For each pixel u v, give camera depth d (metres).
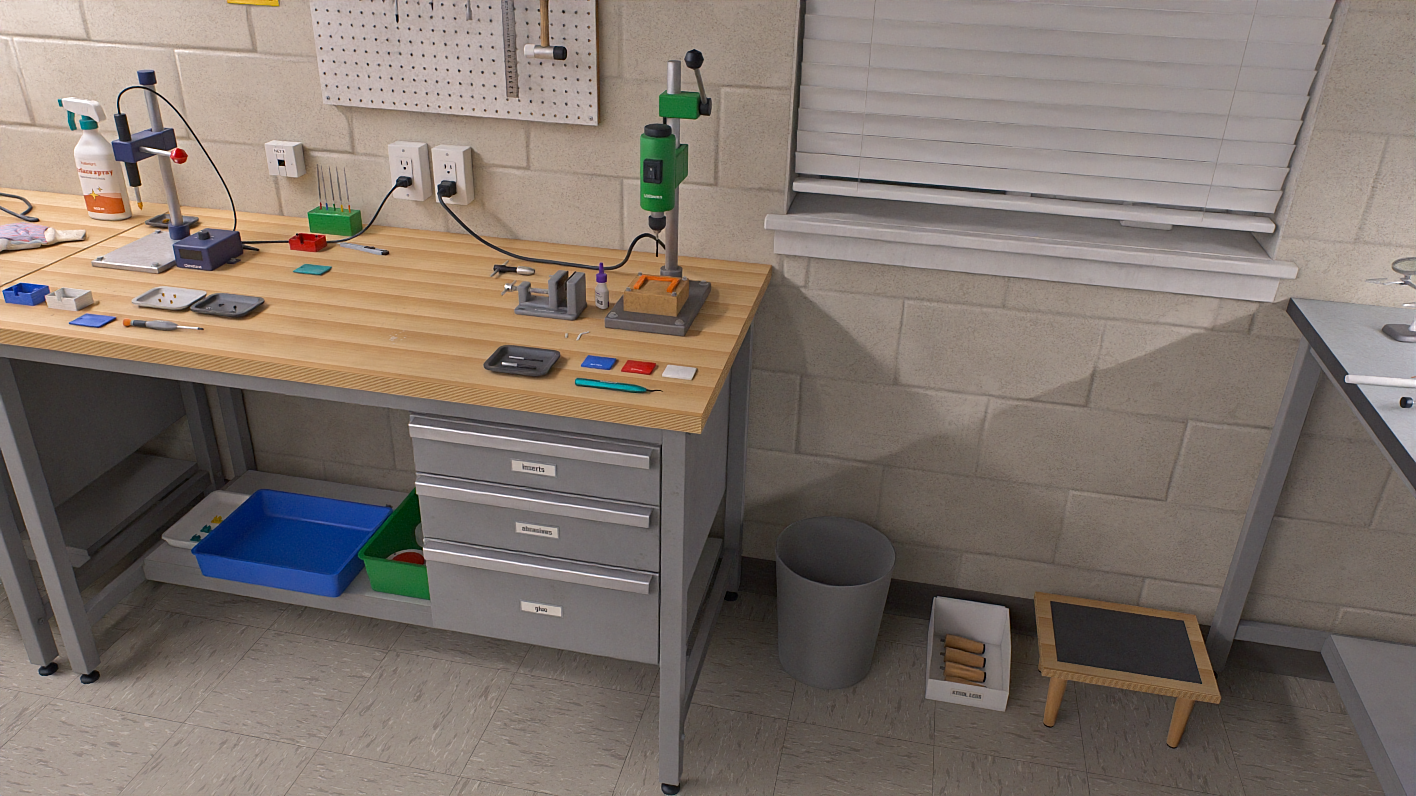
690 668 2.137
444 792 2.039
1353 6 1.803
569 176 2.238
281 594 2.335
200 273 2.089
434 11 2.114
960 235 2.088
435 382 1.697
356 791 2.035
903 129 2.084
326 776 2.066
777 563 2.269
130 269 2.089
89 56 2.347
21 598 2.186
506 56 2.089
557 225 2.293
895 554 2.267
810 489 2.458
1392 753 1.962
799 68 2.106
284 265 2.142
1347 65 1.844
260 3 2.206
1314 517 2.230
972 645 2.426
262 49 2.253
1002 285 2.147
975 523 2.407
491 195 2.294
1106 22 1.924
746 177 2.158
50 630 2.269
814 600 2.198
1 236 2.156
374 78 2.204
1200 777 2.129
